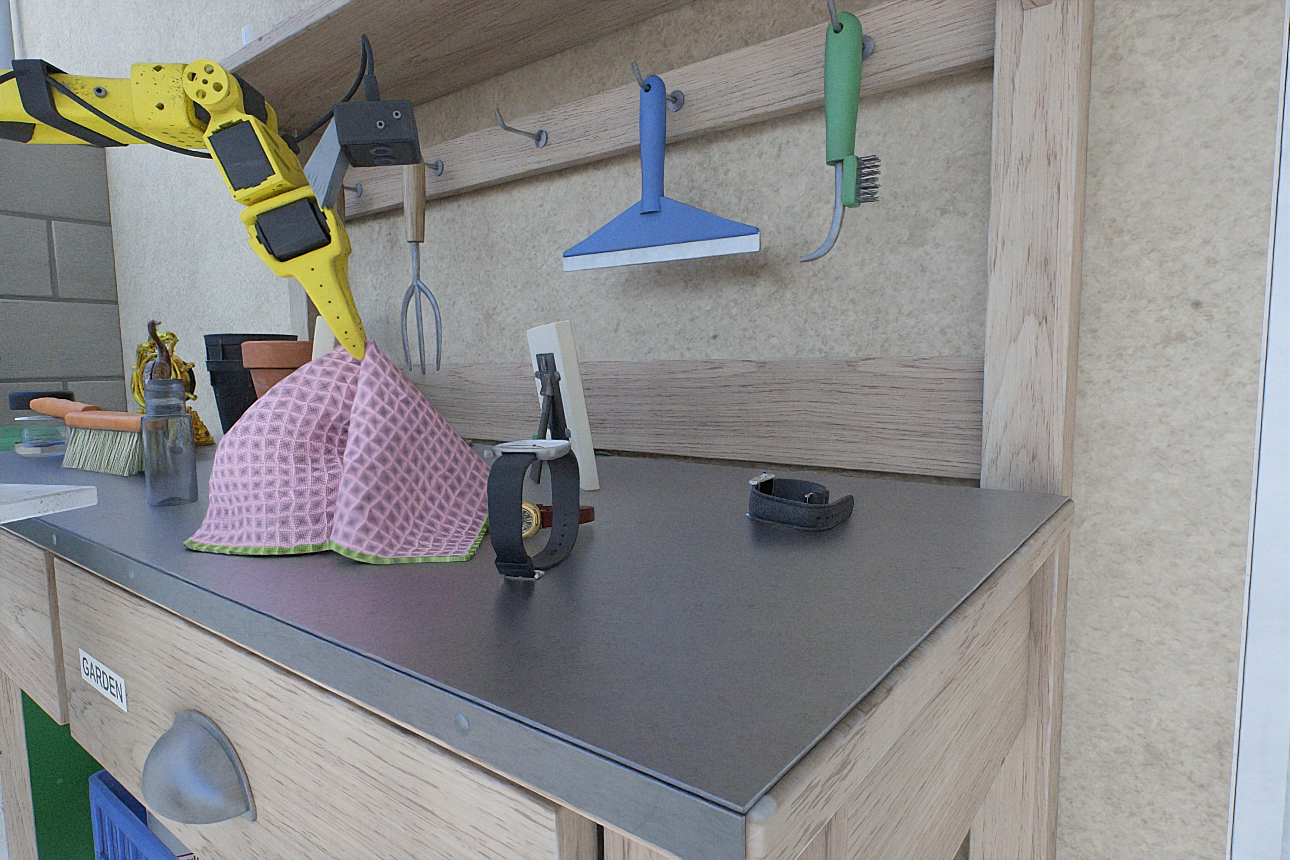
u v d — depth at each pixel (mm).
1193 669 583
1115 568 610
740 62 744
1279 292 531
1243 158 537
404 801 276
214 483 439
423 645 280
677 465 762
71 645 531
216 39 1492
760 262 785
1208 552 571
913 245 687
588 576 368
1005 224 577
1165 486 584
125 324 1946
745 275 798
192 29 1554
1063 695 642
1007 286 580
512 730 224
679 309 855
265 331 1475
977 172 647
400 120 411
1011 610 530
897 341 704
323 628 299
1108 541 611
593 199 920
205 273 1621
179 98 406
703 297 833
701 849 183
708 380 801
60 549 505
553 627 297
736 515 509
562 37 882
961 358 639
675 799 186
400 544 415
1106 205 591
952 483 684
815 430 729
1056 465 570
